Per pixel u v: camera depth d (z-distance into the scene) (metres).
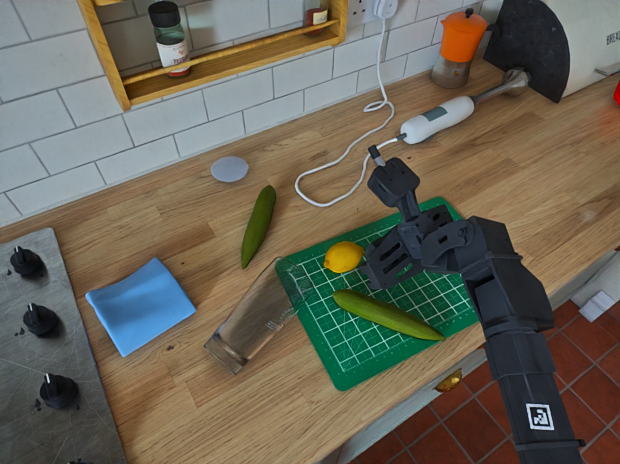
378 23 0.906
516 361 0.359
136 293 0.632
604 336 1.614
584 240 0.750
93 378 0.576
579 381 1.503
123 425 0.544
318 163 0.864
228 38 0.742
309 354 0.609
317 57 0.879
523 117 0.975
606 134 0.941
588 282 1.495
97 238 0.733
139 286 0.640
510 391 0.351
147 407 0.559
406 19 0.943
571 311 1.678
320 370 0.594
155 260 0.682
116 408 0.557
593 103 1.016
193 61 0.661
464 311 0.654
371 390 0.578
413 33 0.985
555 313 1.671
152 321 0.602
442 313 0.651
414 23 0.965
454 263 0.461
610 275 1.514
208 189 0.812
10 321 0.626
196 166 0.851
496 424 1.407
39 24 0.577
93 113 0.702
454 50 0.970
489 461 1.337
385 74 1.028
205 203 0.789
